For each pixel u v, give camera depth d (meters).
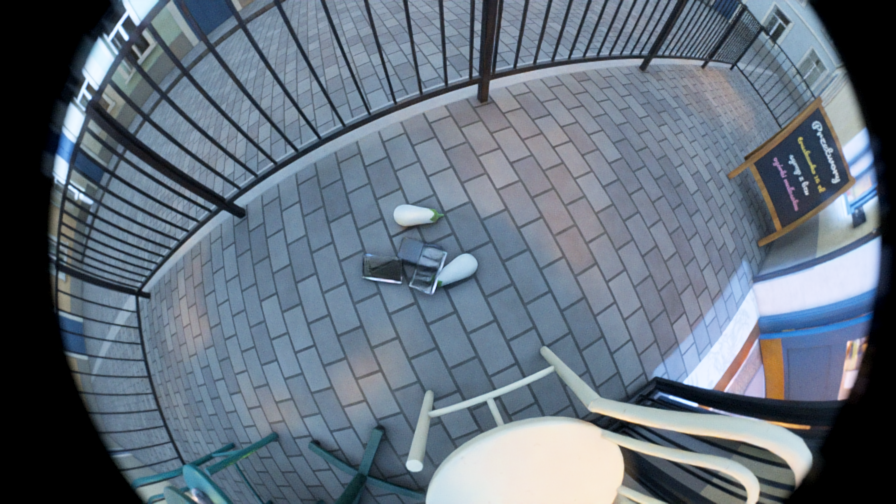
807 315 0.363
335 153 1.013
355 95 1.258
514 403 0.744
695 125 1.128
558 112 1.081
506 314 0.833
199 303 0.803
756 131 1.229
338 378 0.759
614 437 0.300
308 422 0.696
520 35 0.788
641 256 0.887
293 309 0.824
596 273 0.870
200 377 0.689
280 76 1.375
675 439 0.470
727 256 0.882
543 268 0.876
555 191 0.961
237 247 0.889
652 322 0.811
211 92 1.446
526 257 0.887
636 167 1.005
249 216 0.932
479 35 1.429
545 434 0.340
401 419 0.724
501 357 0.792
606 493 0.285
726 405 0.338
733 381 0.684
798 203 0.542
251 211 0.939
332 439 0.683
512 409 0.738
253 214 0.935
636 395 0.674
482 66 0.881
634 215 0.936
